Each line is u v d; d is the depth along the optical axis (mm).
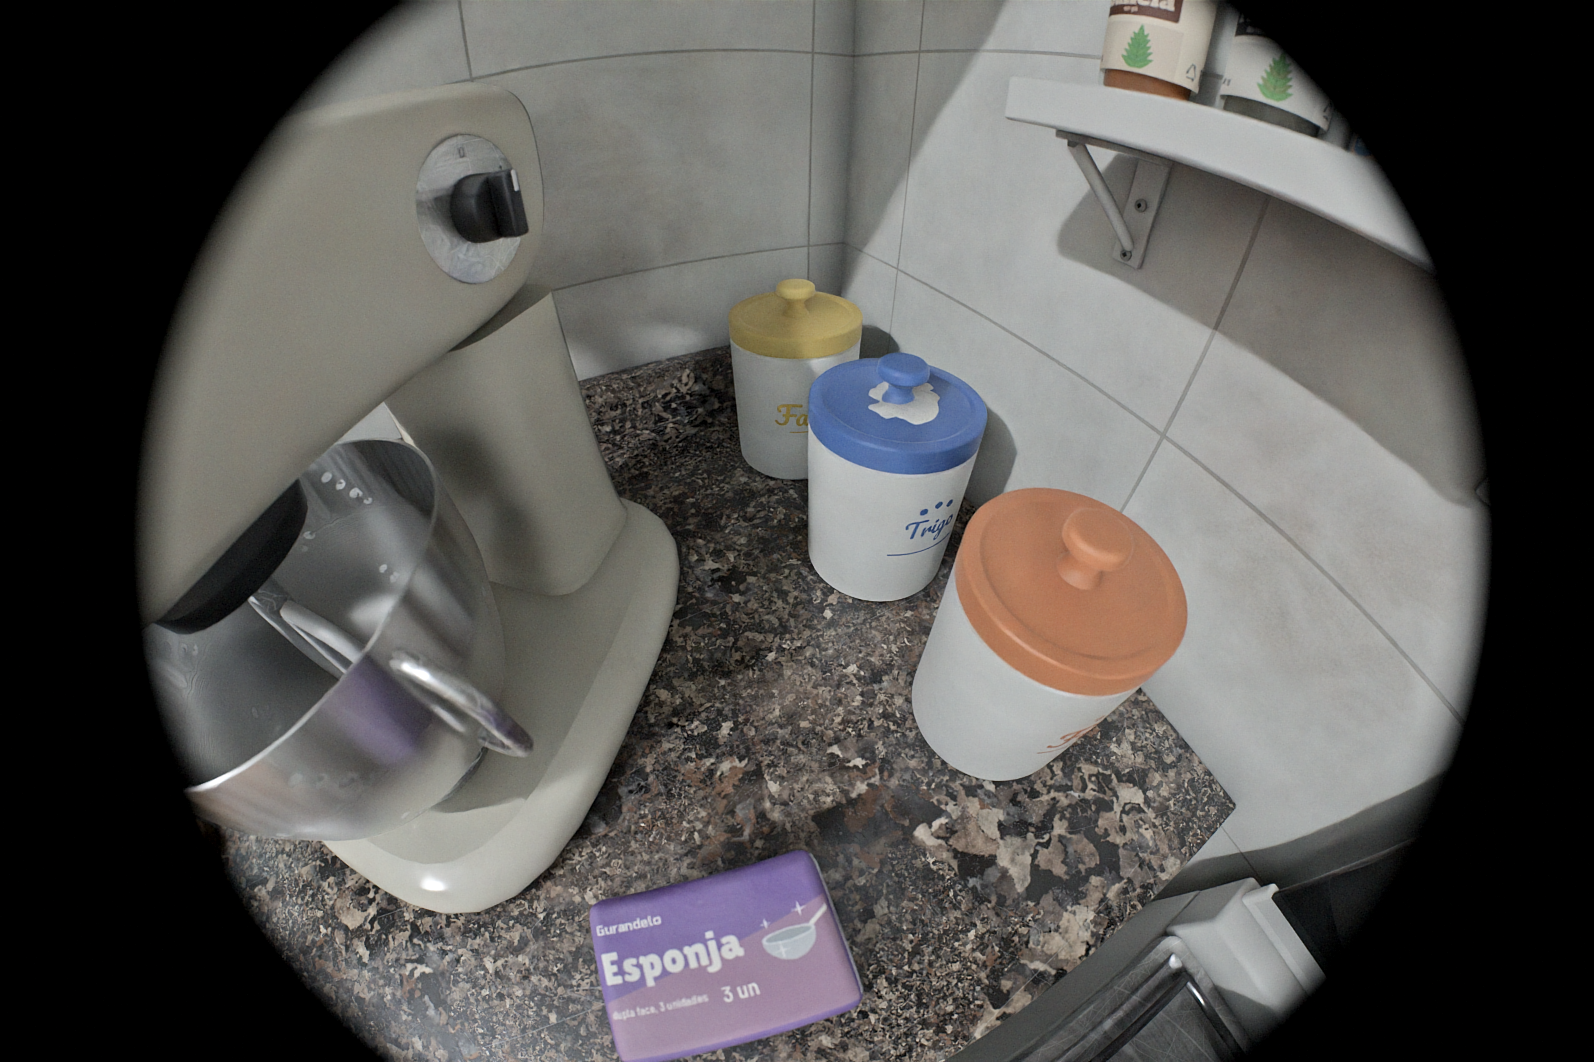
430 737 166
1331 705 197
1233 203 176
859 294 525
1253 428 213
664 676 339
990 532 238
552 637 316
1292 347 179
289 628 200
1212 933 216
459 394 225
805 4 318
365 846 206
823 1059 183
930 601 390
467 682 151
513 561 323
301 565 232
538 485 285
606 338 473
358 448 219
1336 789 195
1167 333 241
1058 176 261
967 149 315
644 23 286
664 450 516
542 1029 180
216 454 96
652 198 399
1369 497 163
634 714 306
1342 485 175
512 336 234
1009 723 231
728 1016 153
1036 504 253
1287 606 217
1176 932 246
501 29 243
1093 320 285
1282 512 209
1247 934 204
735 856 259
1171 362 246
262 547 126
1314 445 184
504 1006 185
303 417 125
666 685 334
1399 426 141
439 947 200
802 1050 186
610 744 279
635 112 338
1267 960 189
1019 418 379
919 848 264
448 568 180
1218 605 261
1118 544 196
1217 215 187
